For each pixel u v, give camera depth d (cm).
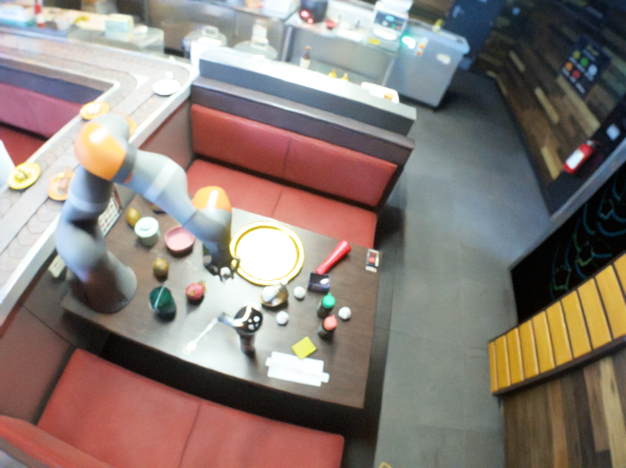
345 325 139.7
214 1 328.3
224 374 114.0
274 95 188.1
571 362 146.2
